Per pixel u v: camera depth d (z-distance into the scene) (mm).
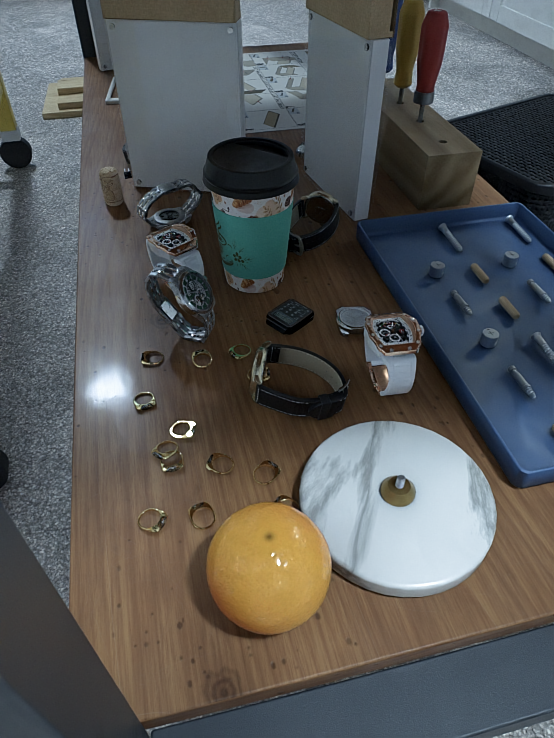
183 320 534
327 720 322
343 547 362
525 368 500
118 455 434
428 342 510
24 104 1634
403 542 363
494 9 2040
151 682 319
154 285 510
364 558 356
